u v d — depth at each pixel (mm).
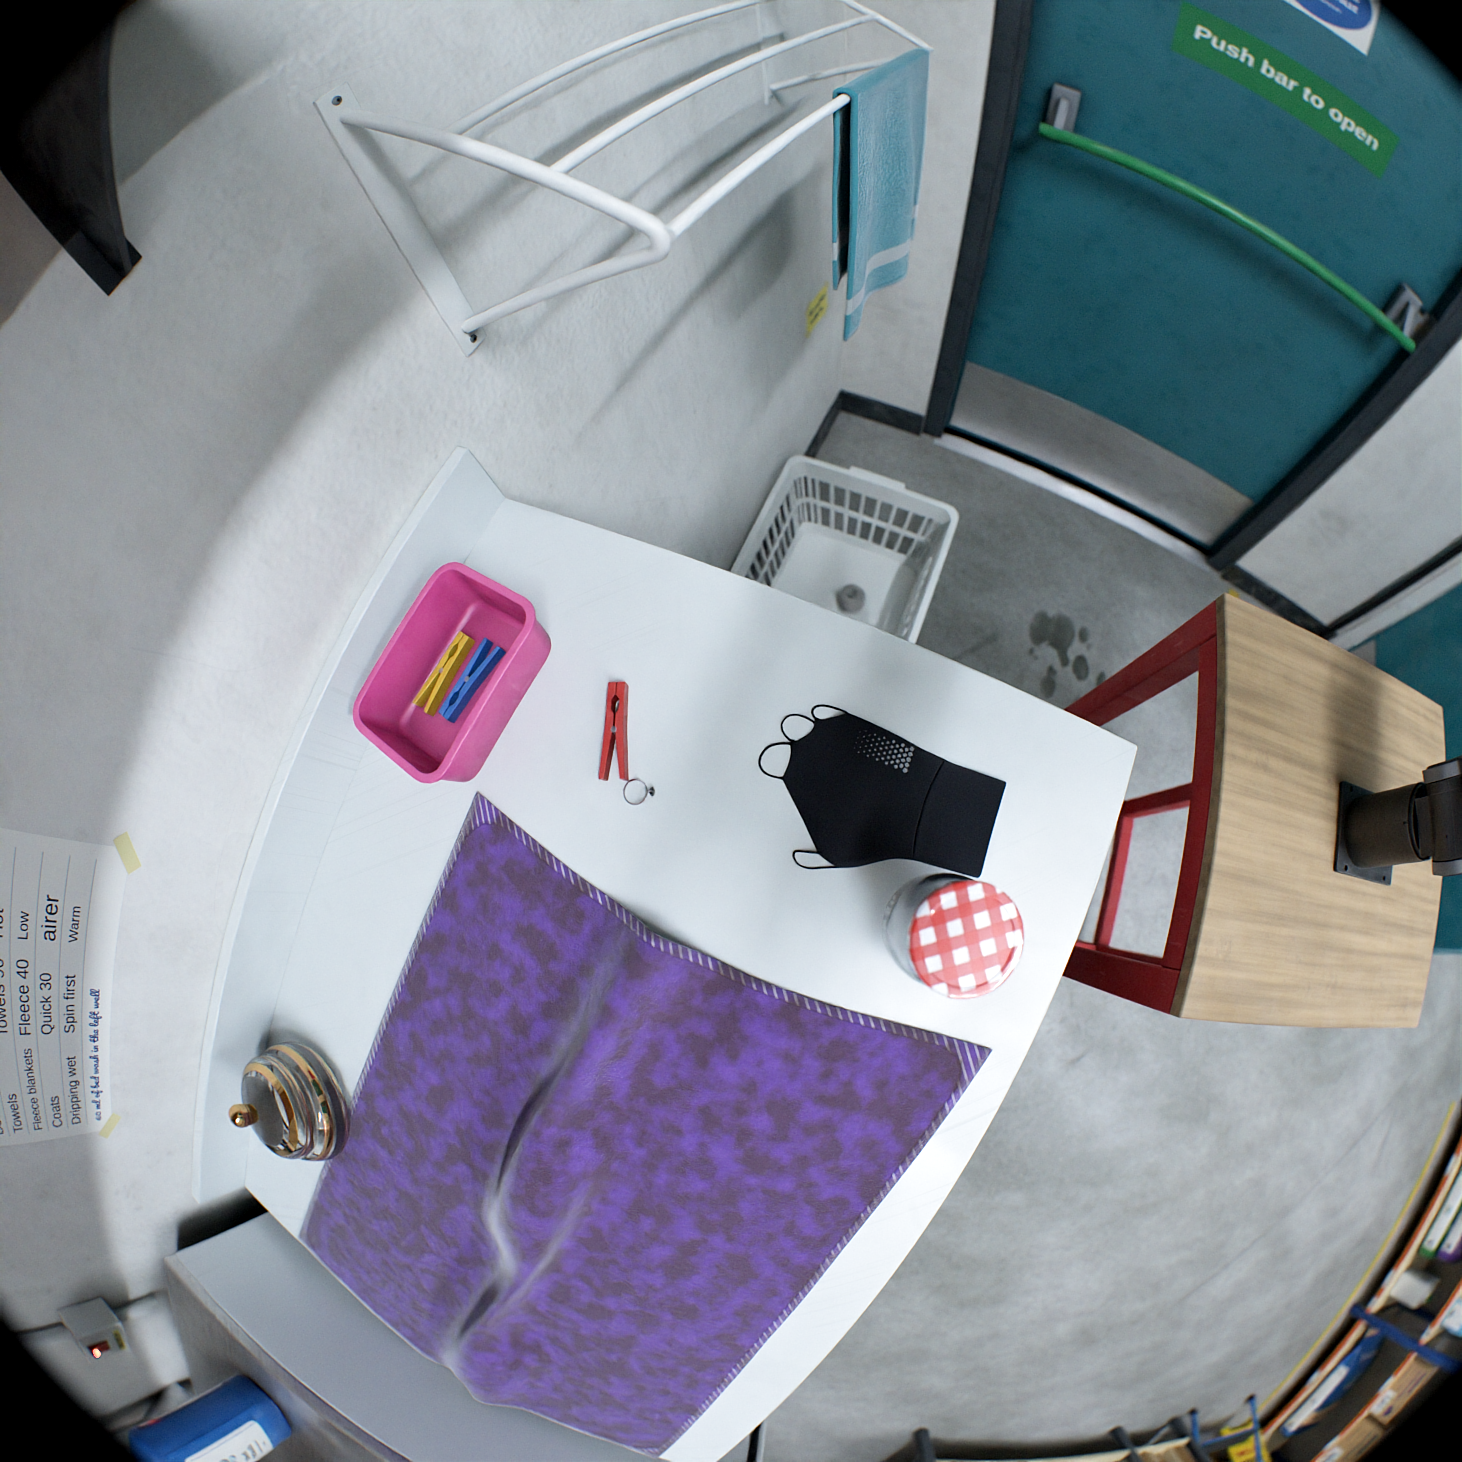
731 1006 386
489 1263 335
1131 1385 728
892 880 401
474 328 367
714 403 862
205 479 237
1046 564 1402
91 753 208
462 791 445
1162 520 1378
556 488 606
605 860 423
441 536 455
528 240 376
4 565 115
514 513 507
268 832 372
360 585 409
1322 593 1118
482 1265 335
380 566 415
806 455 1448
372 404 337
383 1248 341
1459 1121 678
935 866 396
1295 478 916
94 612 189
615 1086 371
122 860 242
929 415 1449
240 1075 364
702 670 451
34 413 100
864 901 400
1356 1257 648
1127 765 403
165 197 101
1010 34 406
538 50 230
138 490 193
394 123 172
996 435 1449
